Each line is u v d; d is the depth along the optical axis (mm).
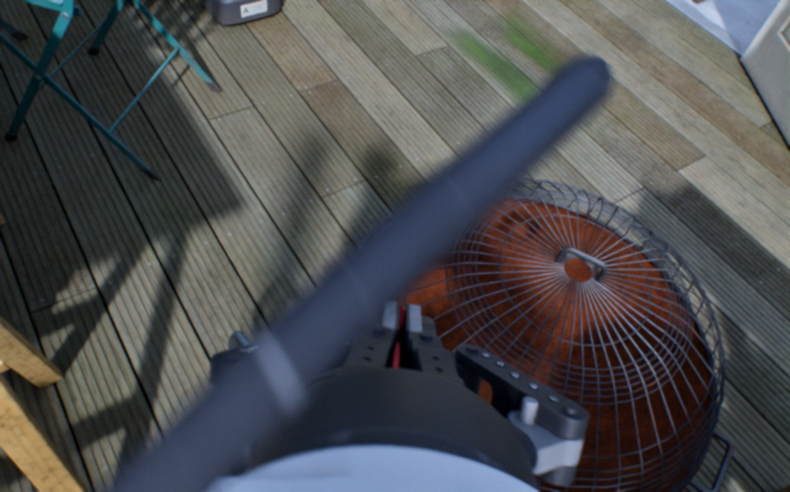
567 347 1177
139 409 1226
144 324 1337
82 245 1433
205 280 1420
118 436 1189
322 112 1811
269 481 90
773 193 1846
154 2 2018
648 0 2427
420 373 147
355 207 1607
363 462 93
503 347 1174
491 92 1964
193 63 1740
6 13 1895
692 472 886
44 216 1467
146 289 1389
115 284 1383
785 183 1885
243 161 1657
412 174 1707
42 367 1127
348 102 1848
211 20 2001
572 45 2176
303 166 1670
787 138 1983
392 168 1708
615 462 997
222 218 1531
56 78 1751
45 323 1308
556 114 51
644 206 1744
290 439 129
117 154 1611
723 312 1556
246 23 2014
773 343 1516
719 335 927
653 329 1116
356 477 90
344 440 118
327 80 1900
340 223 1570
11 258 1388
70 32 1880
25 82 1727
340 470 92
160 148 1643
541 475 199
